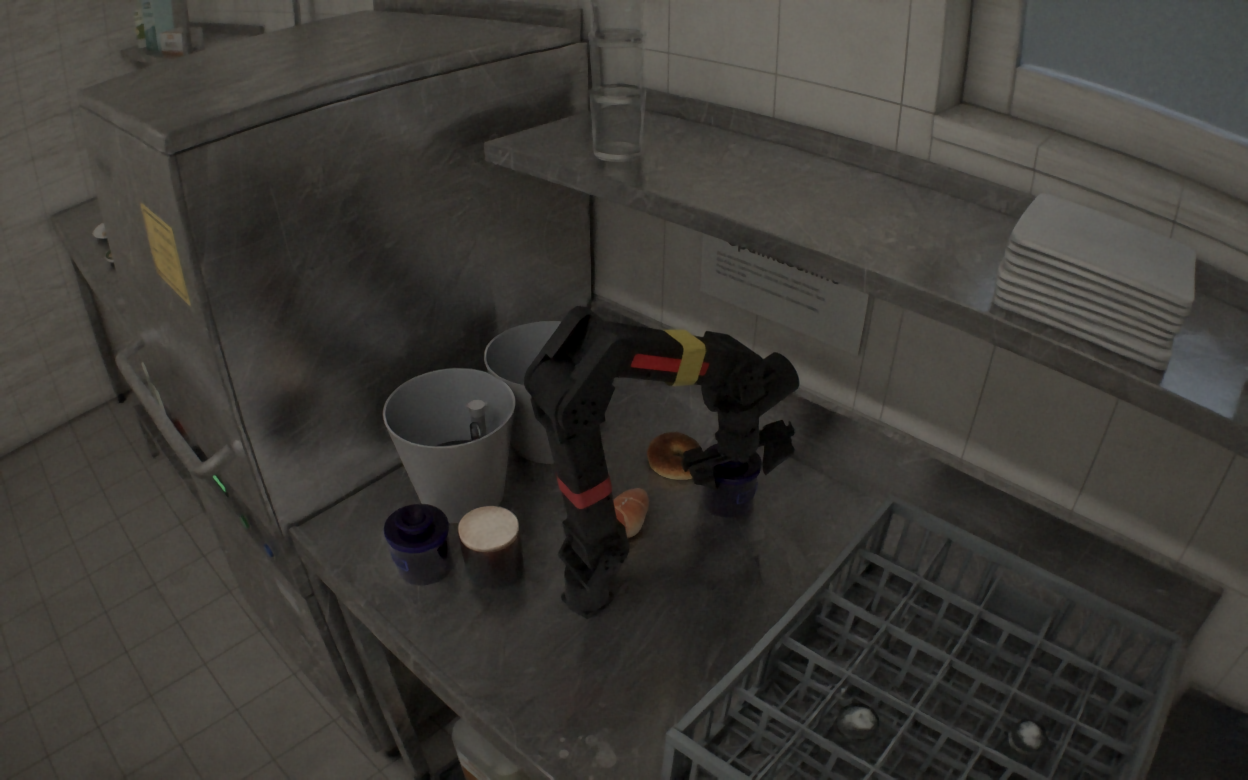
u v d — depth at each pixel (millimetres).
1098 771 767
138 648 1900
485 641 1024
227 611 2063
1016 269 688
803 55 1050
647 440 1395
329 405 1176
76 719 1647
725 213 897
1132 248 660
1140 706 817
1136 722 765
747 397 1015
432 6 1484
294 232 1023
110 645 1892
